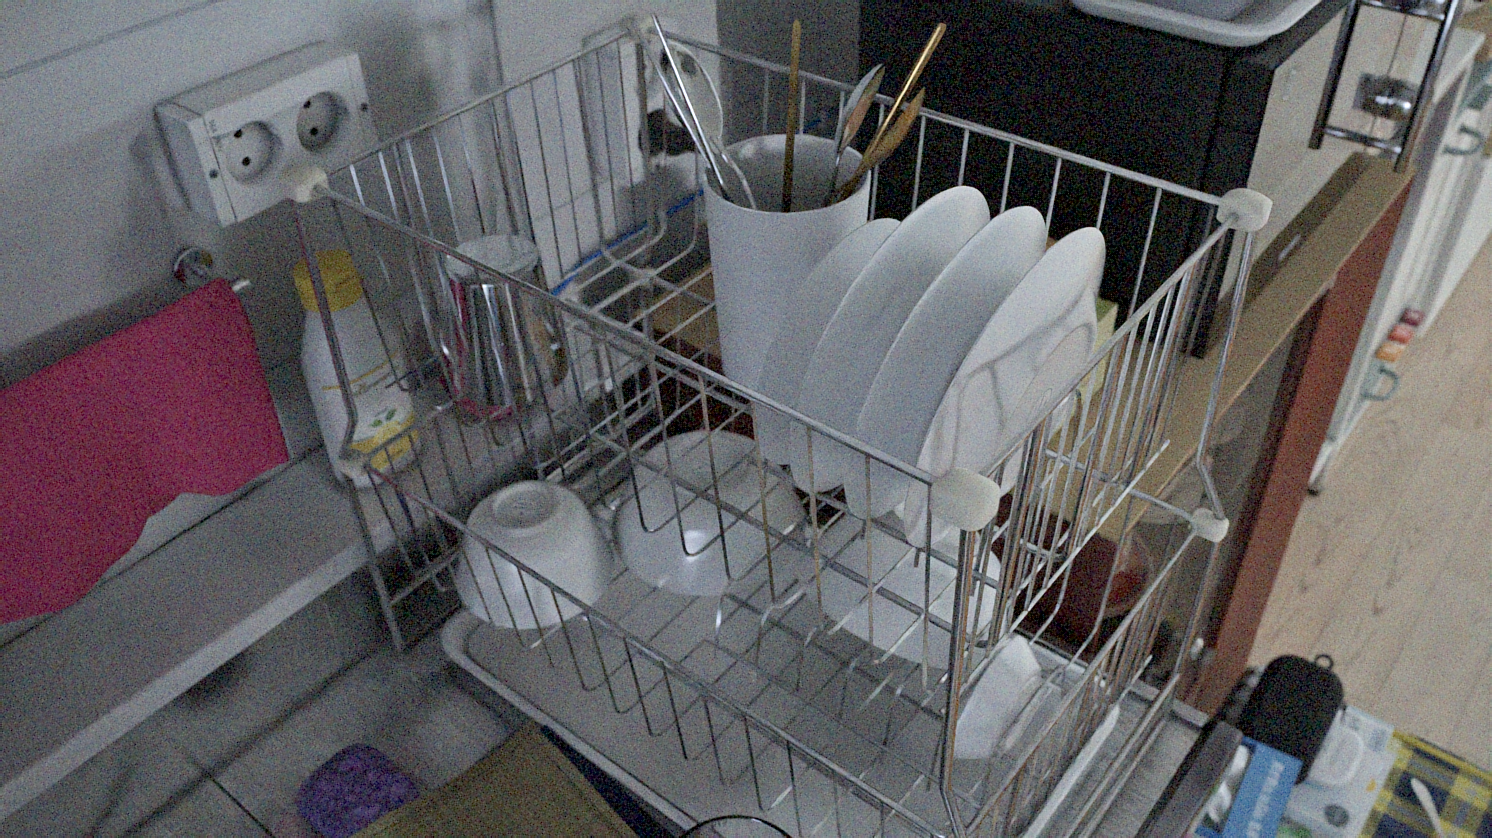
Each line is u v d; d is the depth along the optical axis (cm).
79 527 71.5
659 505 83.6
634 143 101.5
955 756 70.5
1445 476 224.7
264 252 82.4
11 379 72.2
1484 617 198.7
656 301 107.0
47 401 68.4
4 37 64.8
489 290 68.5
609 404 101.9
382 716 86.1
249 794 81.4
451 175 92.6
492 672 87.9
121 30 69.4
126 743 76.3
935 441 52.4
